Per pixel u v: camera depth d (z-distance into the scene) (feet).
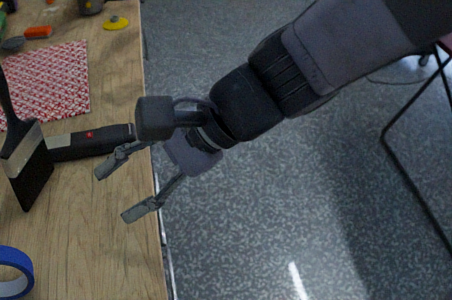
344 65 0.758
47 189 2.291
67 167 2.424
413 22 0.550
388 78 8.645
